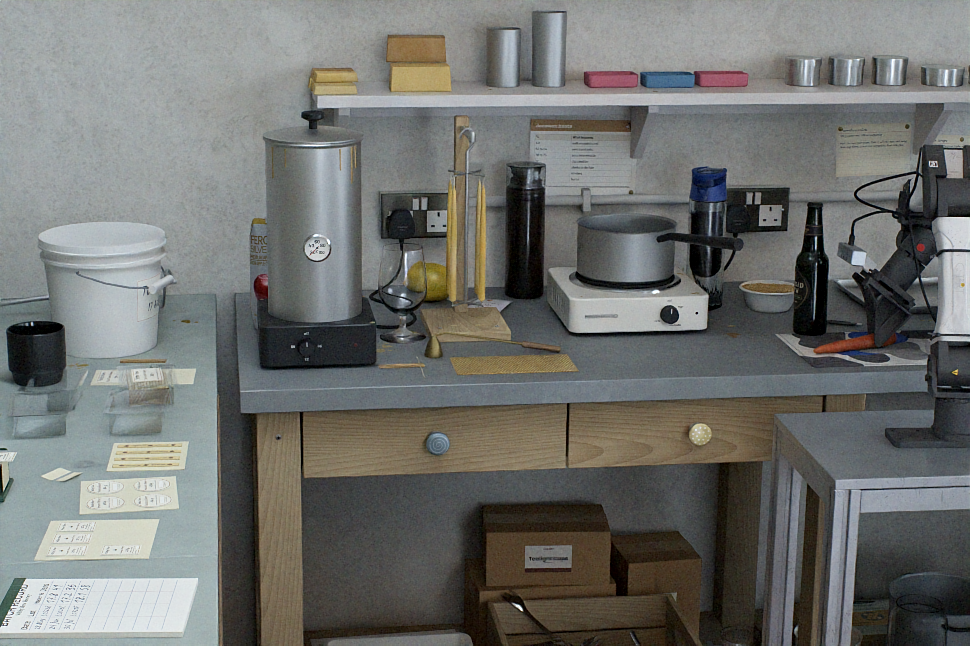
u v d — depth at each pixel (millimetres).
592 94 3263
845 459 2721
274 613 2978
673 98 3286
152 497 2370
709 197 3303
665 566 3533
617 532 3709
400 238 3415
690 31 3464
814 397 3018
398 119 3427
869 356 3076
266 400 2853
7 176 3351
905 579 3524
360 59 3388
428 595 3687
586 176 3505
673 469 3690
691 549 3589
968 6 3531
